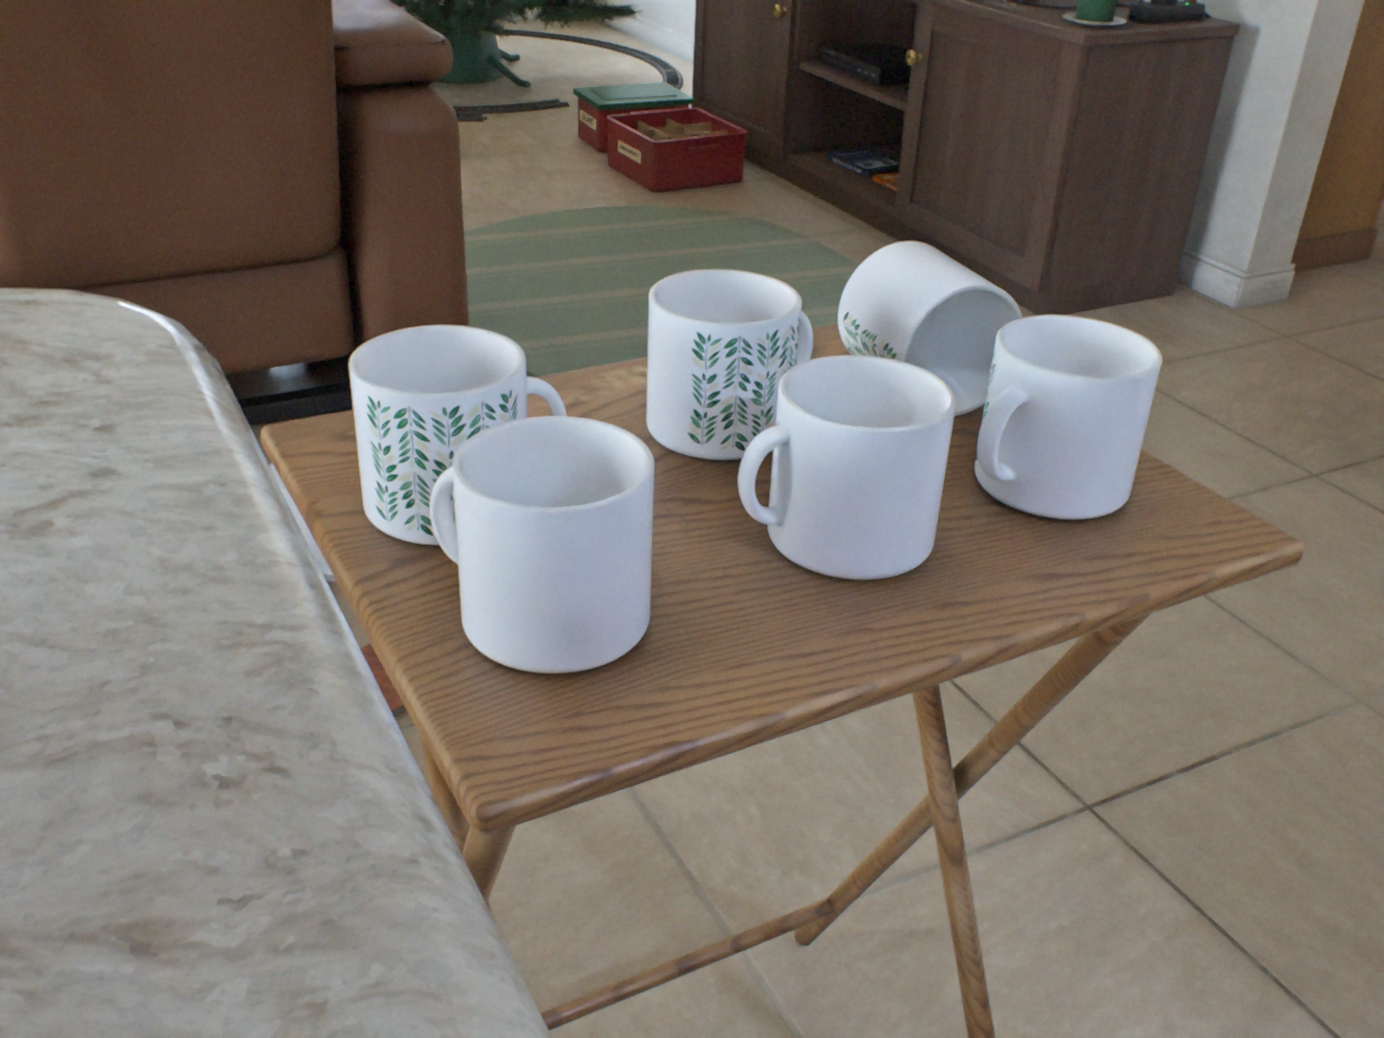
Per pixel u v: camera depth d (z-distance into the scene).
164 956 0.135
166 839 0.149
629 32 5.243
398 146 1.963
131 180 1.788
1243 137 2.782
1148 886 1.390
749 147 3.726
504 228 3.132
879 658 0.608
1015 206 2.757
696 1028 1.213
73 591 0.190
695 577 0.661
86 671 0.174
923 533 0.662
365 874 0.145
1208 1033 1.232
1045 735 1.598
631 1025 1.213
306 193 1.914
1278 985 1.284
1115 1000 1.260
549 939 1.296
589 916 1.323
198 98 1.762
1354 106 2.939
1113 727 1.616
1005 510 0.732
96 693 0.170
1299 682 1.712
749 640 0.616
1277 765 1.567
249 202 1.880
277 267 2.005
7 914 0.138
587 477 0.626
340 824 0.152
